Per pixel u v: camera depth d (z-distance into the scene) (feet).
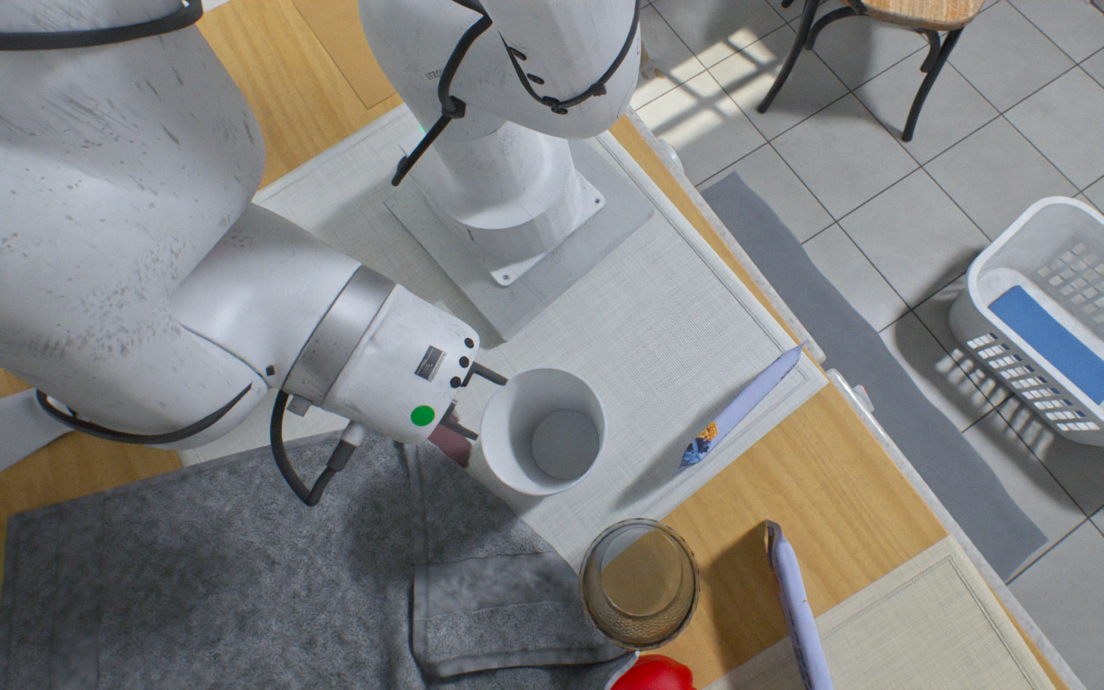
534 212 1.717
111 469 1.822
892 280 5.526
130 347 0.731
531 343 1.911
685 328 1.913
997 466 4.986
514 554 1.675
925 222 5.700
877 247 5.633
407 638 1.605
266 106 2.225
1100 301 5.409
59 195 0.633
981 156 5.907
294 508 1.757
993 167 5.865
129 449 1.839
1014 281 5.477
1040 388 4.731
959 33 4.813
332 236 2.048
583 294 1.958
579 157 2.052
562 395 1.682
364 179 2.115
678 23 6.516
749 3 6.577
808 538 1.709
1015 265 5.470
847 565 1.684
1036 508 4.875
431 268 2.001
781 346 1.886
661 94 6.234
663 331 1.912
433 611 1.631
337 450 1.084
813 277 5.518
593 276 1.977
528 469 1.659
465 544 1.695
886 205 5.767
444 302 1.962
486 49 1.098
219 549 1.726
